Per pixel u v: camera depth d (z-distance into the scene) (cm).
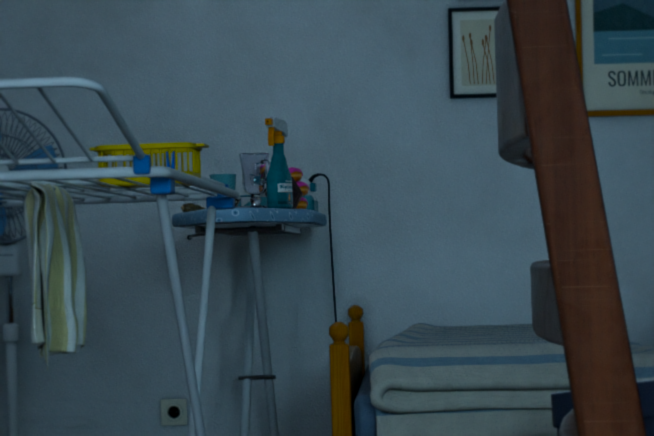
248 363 458.9
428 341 420.4
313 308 514.0
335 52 515.2
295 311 514.3
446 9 513.8
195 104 516.9
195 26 517.3
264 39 516.2
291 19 516.0
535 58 77.0
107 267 517.2
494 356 383.4
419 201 513.1
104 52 518.5
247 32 516.5
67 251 290.2
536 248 511.2
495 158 512.3
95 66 518.5
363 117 514.4
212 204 338.1
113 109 218.7
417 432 381.9
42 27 519.5
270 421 466.9
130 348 516.4
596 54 510.7
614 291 76.4
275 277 514.7
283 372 514.1
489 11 512.6
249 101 516.1
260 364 514.4
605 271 76.4
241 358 514.8
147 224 516.9
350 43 515.0
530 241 511.3
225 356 515.0
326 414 513.2
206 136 516.5
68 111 518.6
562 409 326.9
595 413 76.4
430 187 513.0
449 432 381.5
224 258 515.6
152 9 518.0
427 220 512.9
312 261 514.3
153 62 517.7
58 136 518.6
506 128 85.9
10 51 519.8
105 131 518.0
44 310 281.3
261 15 516.4
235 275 515.3
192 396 284.1
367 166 514.1
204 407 515.0
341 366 385.7
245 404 449.9
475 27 512.7
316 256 514.3
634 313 509.5
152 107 517.5
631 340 509.4
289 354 514.1
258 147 515.7
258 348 514.6
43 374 517.5
